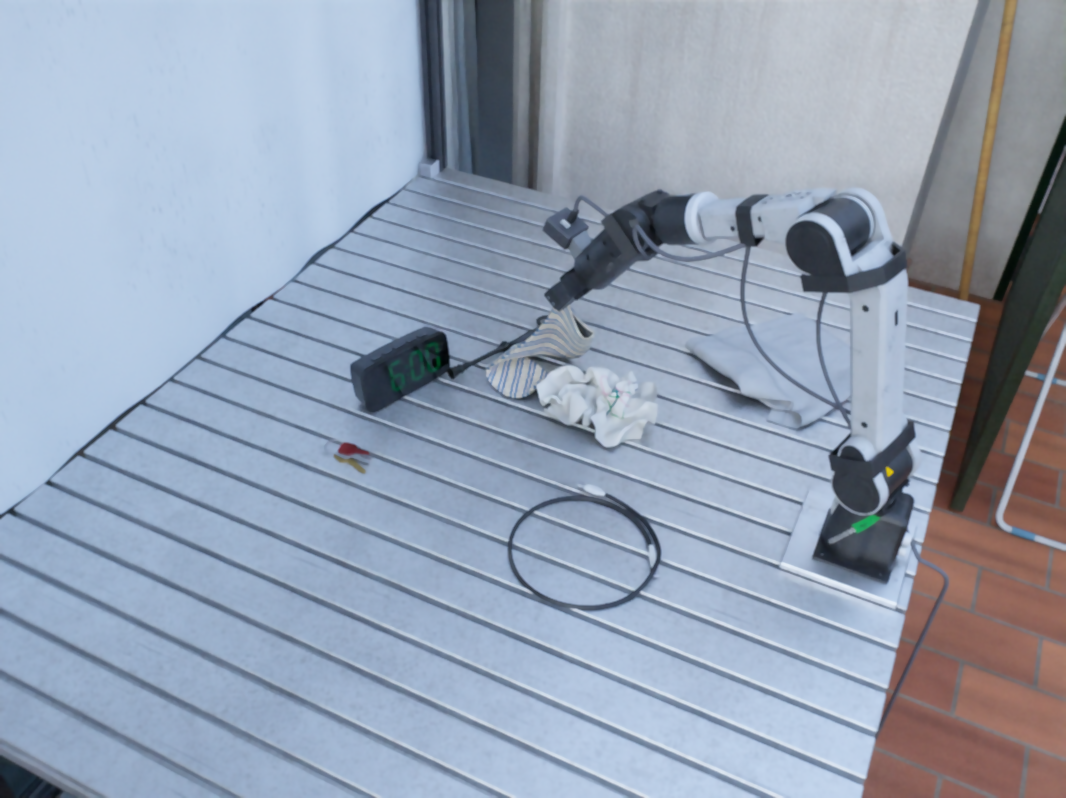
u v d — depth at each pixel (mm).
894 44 1983
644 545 1199
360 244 1700
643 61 2243
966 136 2776
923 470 1309
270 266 1555
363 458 1294
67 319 1218
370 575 1163
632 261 1182
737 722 1019
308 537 1195
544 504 1240
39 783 1675
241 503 1235
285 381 1417
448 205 1808
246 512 1224
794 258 1001
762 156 2249
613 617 1116
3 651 1063
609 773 973
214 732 997
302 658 1065
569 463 1303
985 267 2972
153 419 1349
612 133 2386
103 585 1133
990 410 2169
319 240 1675
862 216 989
